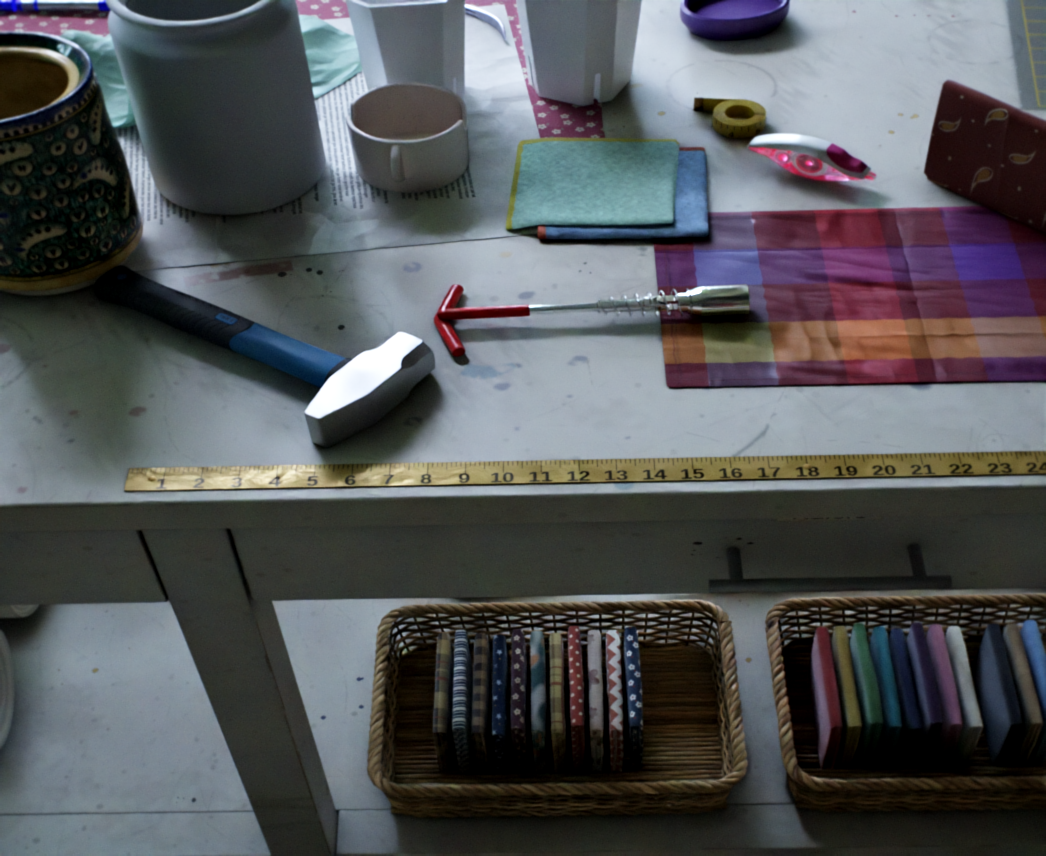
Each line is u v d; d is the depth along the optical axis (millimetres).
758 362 1284
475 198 1440
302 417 1259
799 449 1220
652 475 1205
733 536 1272
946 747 1766
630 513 1213
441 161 1427
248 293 1362
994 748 1792
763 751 1836
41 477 1224
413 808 1769
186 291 1366
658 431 1237
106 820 1800
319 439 1230
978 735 1740
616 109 1528
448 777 1818
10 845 1782
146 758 1854
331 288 1363
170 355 1313
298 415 1261
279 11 1318
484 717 1747
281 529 1264
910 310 1321
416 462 1223
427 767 1826
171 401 1276
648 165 1448
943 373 1269
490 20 1628
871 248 1375
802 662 1909
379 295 1355
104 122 1288
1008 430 1227
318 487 1208
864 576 1318
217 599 1343
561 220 1397
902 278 1348
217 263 1390
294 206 1440
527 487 1202
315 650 1952
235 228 1421
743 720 1865
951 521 1256
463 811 1780
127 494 1209
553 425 1245
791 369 1278
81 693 1919
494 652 1808
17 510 1210
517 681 1766
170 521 1221
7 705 1884
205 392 1282
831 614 1890
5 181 1252
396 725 1865
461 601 1997
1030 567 1308
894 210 1410
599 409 1256
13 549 1286
